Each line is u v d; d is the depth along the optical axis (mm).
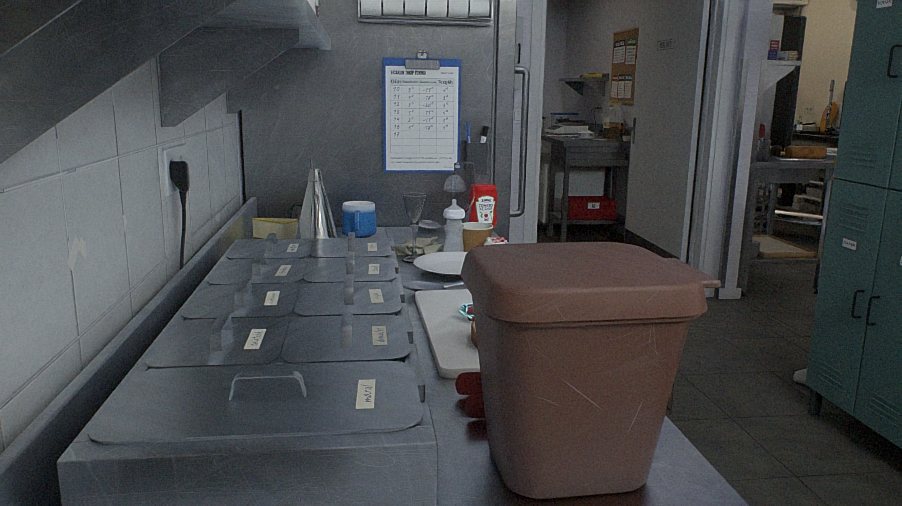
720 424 2841
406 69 2020
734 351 3644
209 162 1618
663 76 4941
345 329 910
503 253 759
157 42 626
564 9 7739
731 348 3687
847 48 7353
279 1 830
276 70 1837
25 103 623
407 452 675
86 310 885
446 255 1678
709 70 4350
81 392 748
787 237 6550
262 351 890
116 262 995
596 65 6840
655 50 5076
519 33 3952
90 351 896
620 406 685
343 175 2075
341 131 2046
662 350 672
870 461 2572
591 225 6561
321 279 1224
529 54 4105
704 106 4442
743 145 4346
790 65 4322
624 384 678
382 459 673
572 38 7595
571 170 6346
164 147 1248
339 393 771
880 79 2481
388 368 842
